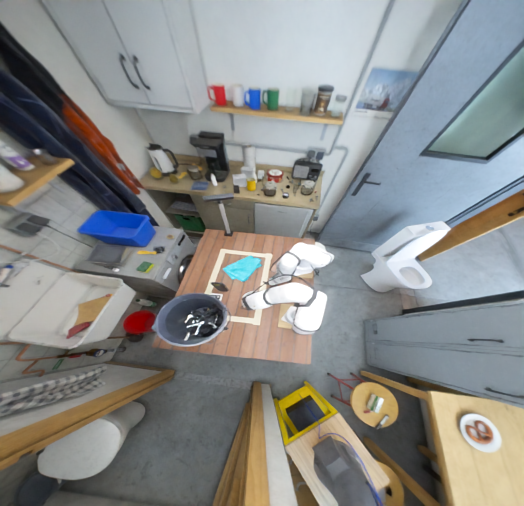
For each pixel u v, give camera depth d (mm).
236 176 1394
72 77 906
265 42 905
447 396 914
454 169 1166
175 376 1523
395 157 1157
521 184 1198
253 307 590
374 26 819
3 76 639
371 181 1347
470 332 886
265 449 640
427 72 797
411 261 1722
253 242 1191
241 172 1471
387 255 1745
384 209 1582
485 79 788
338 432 875
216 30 889
